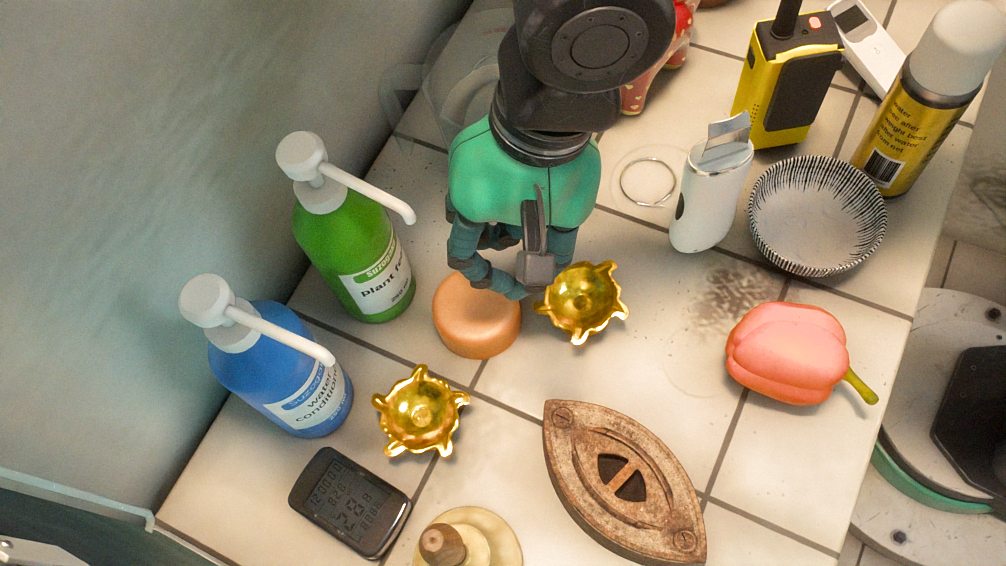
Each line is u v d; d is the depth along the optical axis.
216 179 0.582
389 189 0.748
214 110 0.552
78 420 0.543
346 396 0.643
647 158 0.729
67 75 0.434
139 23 0.465
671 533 0.560
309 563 0.616
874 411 0.617
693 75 0.764
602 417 0.599
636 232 0.702
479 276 0.559
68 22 0.422
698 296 0.671
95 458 0.574
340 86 0.688
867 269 0.665
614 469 0.599
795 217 0.685
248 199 0.627
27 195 0.439
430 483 0.631
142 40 0.472
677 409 0.634
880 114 0.620
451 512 0.612
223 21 0.528
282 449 0.656
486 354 0.660
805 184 0.686
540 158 0.442
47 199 0.452
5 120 0.410
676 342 0.657
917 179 0.693
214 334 0.505
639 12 0.347
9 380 0.475
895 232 0.675
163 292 0.575
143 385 0.594
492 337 0.640
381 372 0.674
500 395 0.654
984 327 1.276
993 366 1.234
